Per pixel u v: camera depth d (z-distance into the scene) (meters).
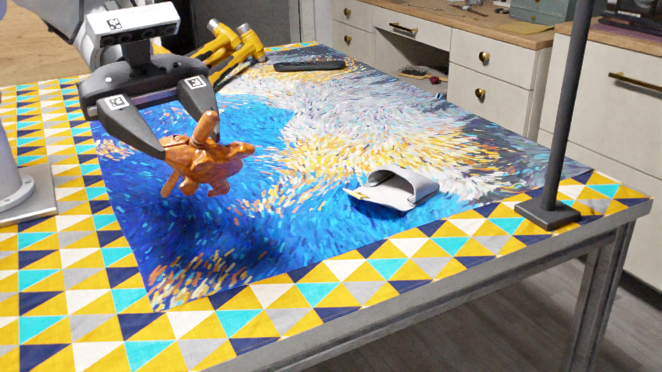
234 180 0.838
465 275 0.632
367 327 0.605
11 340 0.546
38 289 0.617
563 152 0.673
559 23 1.546
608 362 1.478
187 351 0.526
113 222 0.740
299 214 0.744
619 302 1.689
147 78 0.584
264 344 0.531
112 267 0.650
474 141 0.942
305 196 0.787
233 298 0.594
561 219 0.695
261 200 0.781
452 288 0.631
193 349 0.528
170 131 1.021
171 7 0.580
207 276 0.628
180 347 0.531
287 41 3.711
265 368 0.569
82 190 0.825
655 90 1.297
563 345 1.537
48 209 0.754
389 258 0.650
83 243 0.697
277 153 0.921
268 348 0.534
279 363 0.576
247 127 1.028
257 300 0.589
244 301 0.589
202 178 0.578
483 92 1.810
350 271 0.630
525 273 0.706
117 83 0.568
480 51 1.789
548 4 1.707
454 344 1.552
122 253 0.675
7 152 0.762
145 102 0.601
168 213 0.756
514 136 0.953
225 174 0.600
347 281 0.614
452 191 0.788
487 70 1.781
